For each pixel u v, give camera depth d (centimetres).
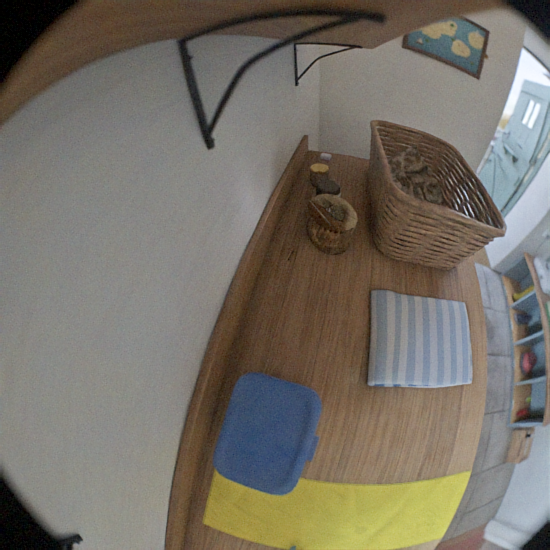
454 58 31.0
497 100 35.4
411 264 44.4
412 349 34.6
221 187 26.3
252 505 21.5
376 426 28.8
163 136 13.3
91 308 10.4
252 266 40.8
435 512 14.9
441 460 22.4
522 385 78.1
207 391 28.6
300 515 20.2
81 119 5.0
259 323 39.7
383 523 16.7
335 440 28.3
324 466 25.8
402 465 23.8
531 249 95.8
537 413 52.0
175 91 11.7
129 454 12.1
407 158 54.3
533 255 98.6
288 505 21.6
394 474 23.1
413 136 47.8
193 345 26.9
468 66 30.1
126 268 13.8
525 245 97.6
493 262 139.4
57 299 7.2
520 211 95.4
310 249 47.6
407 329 36.5
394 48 42.2
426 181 53.6
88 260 9.7
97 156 7.9
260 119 30.8
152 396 17.9
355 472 24.6
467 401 27.6
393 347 34.0
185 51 8.8
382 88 64.8
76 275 8.8
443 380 30.4
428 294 40.5
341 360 35.4
